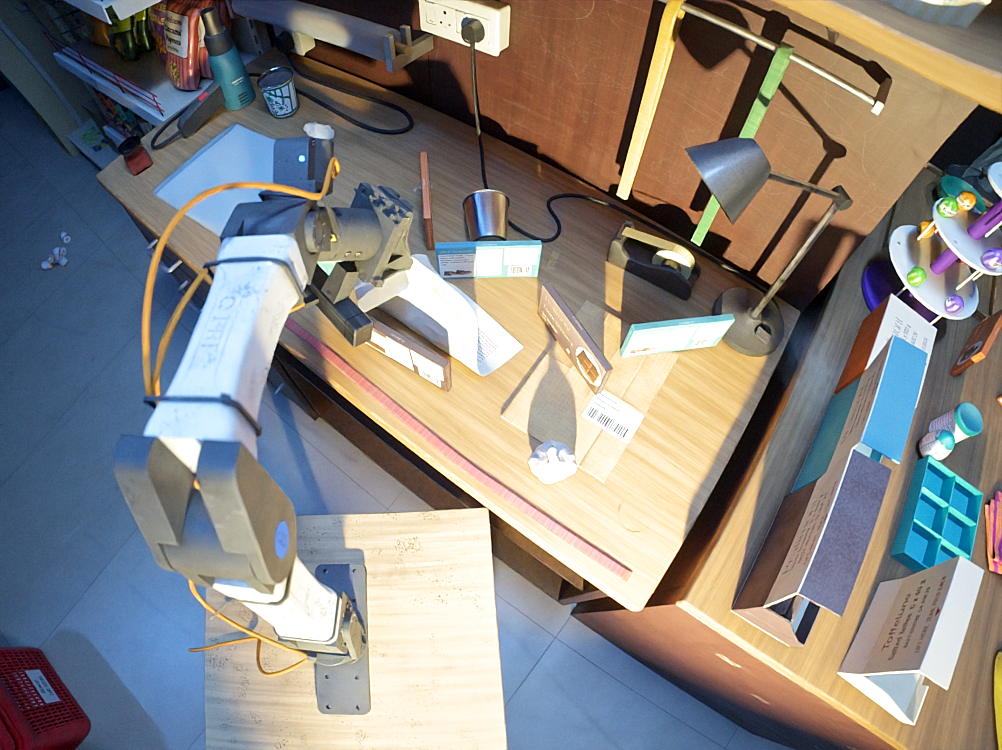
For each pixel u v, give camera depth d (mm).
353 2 915
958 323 782
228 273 364
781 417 694
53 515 1437
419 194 922
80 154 2246
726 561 607
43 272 1889
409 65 982
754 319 787
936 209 630
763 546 607
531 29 752
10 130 2380
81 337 1744
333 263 780
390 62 840
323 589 495
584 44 720
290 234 388
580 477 703
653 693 1296
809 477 612
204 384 309
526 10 727
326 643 501
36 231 2003
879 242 855
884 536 616
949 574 445
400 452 1128
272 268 372
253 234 401
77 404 1620
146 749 1156
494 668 631
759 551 610
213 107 1004
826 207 668
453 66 917
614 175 896
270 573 320
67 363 1692
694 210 841
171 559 314
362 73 1087
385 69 1033
